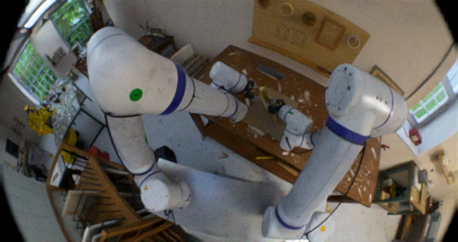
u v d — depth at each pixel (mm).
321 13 650
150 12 1431
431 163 480
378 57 594
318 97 1093
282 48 1087
